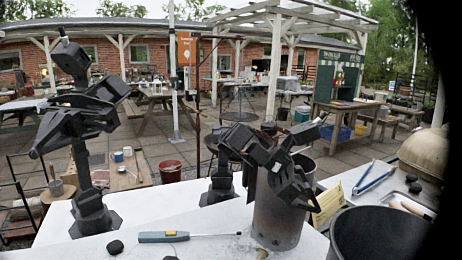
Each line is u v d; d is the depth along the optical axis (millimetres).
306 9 3629
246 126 402
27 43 6622
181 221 750
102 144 3514
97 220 765
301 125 393
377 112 3280
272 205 580
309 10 3576
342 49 12437
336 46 11960
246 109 6250
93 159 2959
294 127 399
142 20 9268
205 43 9304
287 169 385
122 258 592
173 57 3222
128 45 8118
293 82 4524
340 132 3072
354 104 2961
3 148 3293
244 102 7392
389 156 3012
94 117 317
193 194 1059
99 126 332
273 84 3889
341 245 442
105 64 7935
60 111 322
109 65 8022
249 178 688
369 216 431
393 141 3651
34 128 3210
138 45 8279
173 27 3089
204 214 786
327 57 3015
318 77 3000
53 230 792
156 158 2998
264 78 5950
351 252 456
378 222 428
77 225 794
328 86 2873
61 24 4726
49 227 805
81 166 715
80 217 762
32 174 2492
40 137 281
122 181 1595
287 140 394
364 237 443
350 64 3284
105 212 797
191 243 655
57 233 778
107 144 3515
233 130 416
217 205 837
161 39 8513
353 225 436
